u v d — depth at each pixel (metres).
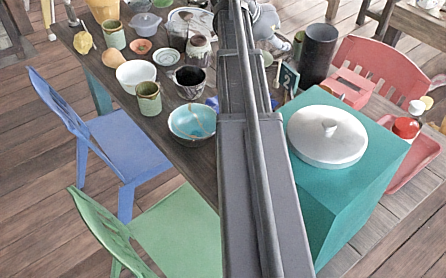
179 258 1.235
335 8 2.890
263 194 0.425
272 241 0.388
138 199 1.875
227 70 0.626
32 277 1.622
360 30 2.869
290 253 0.412
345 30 2.868
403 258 1.708
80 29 1.506
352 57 1.467
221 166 0.488
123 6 1.624
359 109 1.235
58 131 2.154
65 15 2.913
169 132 1.165
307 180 0.688
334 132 0.724
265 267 0.398
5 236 1.740
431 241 1.766
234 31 0.713
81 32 1.369
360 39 1.430
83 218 0.904
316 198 0.665
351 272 1.660
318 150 0.699
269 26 0.929
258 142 0.475
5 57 2.565
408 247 1.743
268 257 0.380
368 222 0.979
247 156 0.494
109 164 1.310
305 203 0.697
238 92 0.591
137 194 1.892
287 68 1.127
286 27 2.884
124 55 1.408
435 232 1.796
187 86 1.178
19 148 2.069
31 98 2.320
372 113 1.237
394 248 1.738
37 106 2.278
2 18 2.325
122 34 1.386
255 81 0.609
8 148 2.067
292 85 1.137
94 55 1.403
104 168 1.993
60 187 1.911
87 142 1.191
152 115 1.193
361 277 1.647
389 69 1.385
